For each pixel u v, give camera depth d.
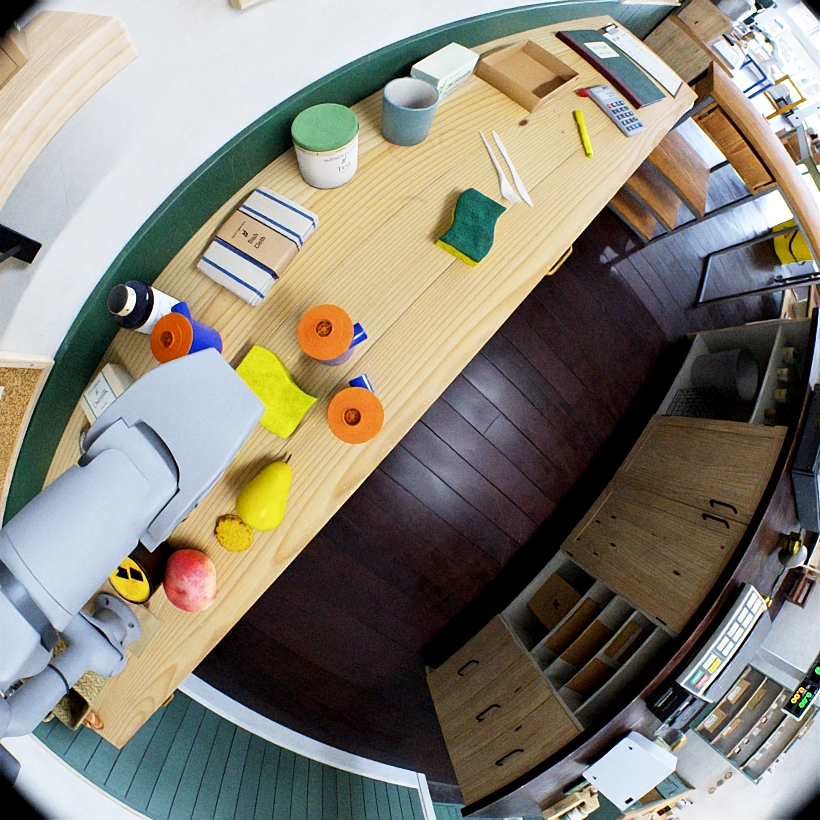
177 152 0.266
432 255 0.465
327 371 0.448
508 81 0.436
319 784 1.055
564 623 1.109
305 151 0.339
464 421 1.438
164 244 0.357
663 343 1.620
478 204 0.446
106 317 0.341
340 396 0.357
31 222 0.147
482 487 1.465
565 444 1.526
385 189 0.448
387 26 0.299
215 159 0.317
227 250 0.385
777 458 0.737
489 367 1.447
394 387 0.464
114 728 0.368
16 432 0.255
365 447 0.461
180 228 0.363
